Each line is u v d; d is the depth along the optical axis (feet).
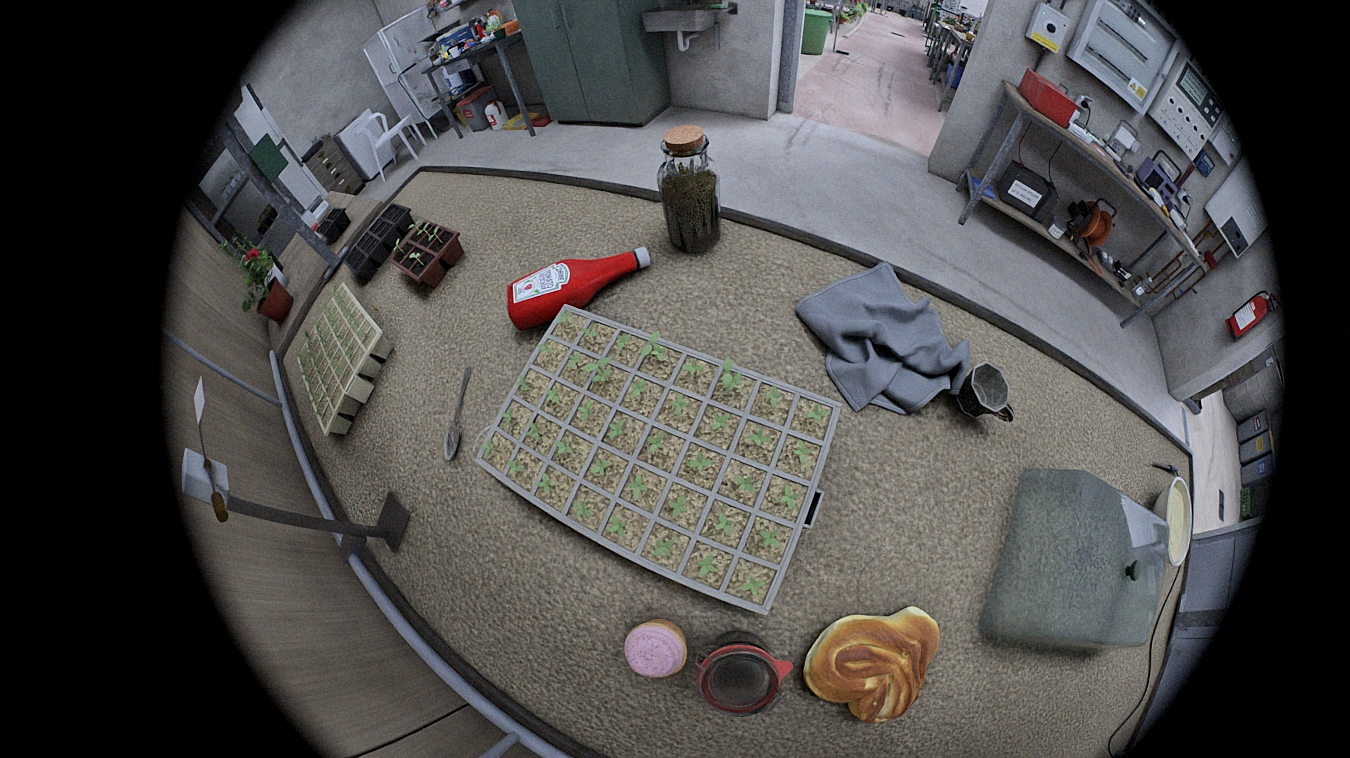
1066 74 2.537
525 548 1.048
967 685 0.741
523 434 1.074
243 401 0.758
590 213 1.777
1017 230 5.444
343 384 1.168
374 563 0.917
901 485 1.135
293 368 1.412
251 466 0.584
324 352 1.262
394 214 1.807
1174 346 3.585
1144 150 2.303
